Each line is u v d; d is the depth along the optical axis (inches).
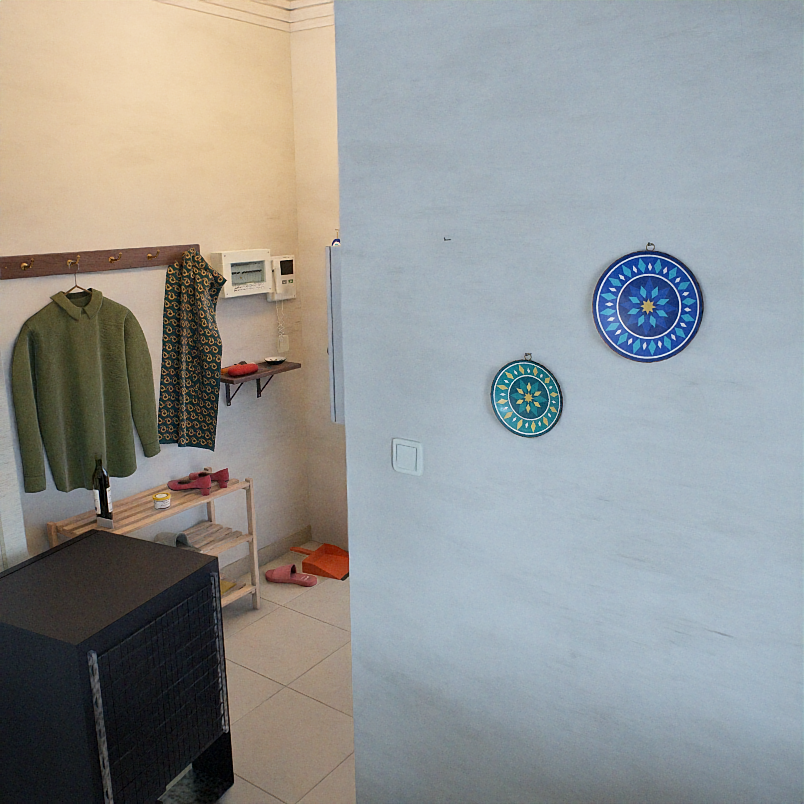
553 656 66.97
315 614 141.60
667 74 52.36
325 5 140.04
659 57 52.43
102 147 119.84
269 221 150.18
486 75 59.75
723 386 54.38
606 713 65.10
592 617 64.02
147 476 134.88
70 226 117.31
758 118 49.80
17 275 111.04
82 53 115.24
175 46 127.99
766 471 53.89
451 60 61.16
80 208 118.24
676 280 54.44
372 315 70.68
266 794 98.81
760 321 52.16
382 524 75.10
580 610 64.53
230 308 145.10
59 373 116.87
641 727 63.49
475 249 63.32
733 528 55.97
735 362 53.60
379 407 72.38
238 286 141.85
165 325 133.32
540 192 59.17
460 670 73.22
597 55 54.72
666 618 60.32
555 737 68.56
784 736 56.91
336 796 98.39
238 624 138.52
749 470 54.52
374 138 66.71
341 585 152.17
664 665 61.21
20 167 110.06
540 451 63.66
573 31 55.33
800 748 56.42
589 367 59.76
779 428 52.84
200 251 137.70
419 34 62.29
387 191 67.05
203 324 132.44
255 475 156.27
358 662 80.86
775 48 48.49
